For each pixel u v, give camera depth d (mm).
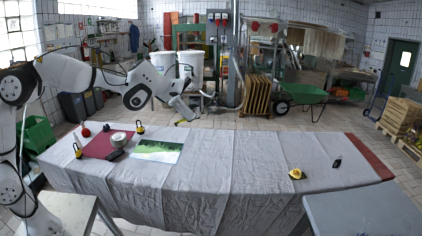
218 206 684
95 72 490
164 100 612
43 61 353
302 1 4511
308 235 812
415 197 970
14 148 347
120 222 1154
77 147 769
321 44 2261
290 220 725
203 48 9049
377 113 3067
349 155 795
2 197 252
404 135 1879
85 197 659
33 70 327
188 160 832
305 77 3182
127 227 1122
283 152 874
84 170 706
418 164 1353
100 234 1020
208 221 750
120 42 4024
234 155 867
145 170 755
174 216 755
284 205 666
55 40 2224
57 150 823
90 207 615
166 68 2803
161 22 5422
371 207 444
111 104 3460
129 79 529
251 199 650
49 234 412
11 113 325
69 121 2632
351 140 932
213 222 749
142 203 736
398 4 2708
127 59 4045
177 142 972
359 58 4904
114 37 4032
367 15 4156
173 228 822
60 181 779
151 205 733
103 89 3845
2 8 1193
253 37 5299
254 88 2594
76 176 718
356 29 4488
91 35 2994
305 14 4681
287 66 3612
